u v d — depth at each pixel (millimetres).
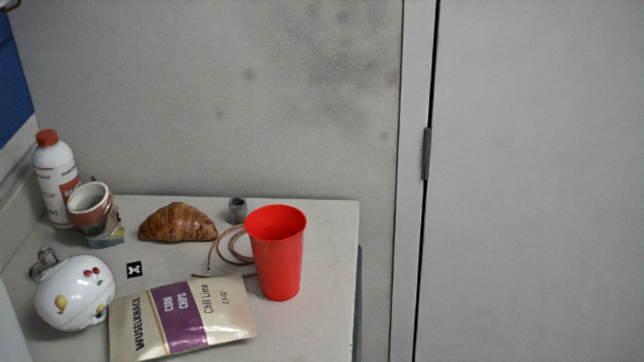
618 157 1264
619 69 1170
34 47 1233
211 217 1284
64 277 987
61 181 1209
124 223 1275
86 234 1195
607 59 1162
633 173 1280
